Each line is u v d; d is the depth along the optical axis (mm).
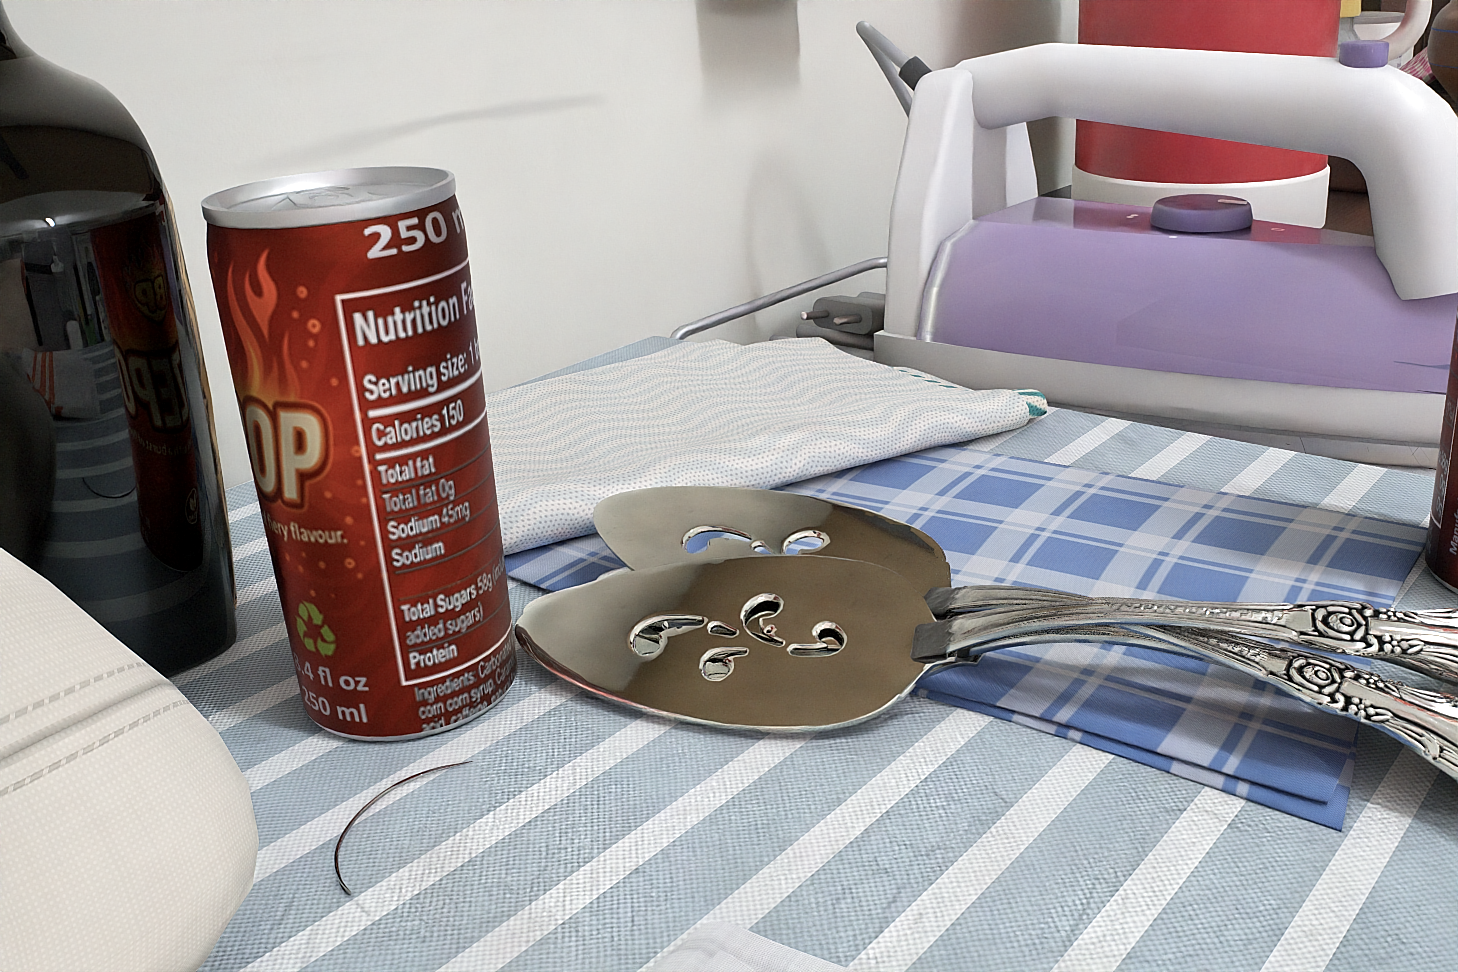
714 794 284
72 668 220
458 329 289
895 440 443
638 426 471
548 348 600
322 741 312
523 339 588
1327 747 282
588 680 320
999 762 289
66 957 187
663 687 314
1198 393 512
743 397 495
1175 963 230
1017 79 551
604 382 516
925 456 454
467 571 303
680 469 413
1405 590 349
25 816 197
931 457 452
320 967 241
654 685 315
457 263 287
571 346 611
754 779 289
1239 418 508
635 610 334
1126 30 707
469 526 302
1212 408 511
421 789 292
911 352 575
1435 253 465
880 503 418
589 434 465
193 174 458
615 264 622
